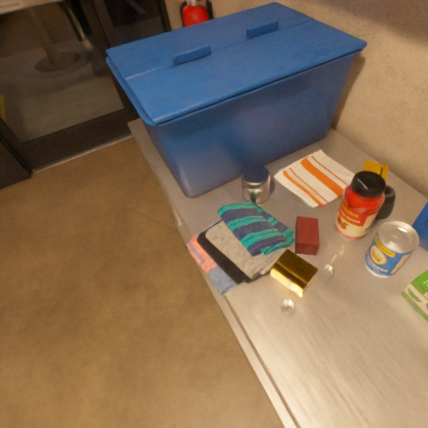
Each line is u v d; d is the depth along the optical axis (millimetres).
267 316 609
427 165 757
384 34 708
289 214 771
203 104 600
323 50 703
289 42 744
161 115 576
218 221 733
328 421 493
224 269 646
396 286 630
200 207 808
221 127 687
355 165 868
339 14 795
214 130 683
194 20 1386
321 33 765
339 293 629
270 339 581
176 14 1869
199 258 686
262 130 769
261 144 808
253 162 849
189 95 616
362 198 610
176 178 799
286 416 1008
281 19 843
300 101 763
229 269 640
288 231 723
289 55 699
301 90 735
